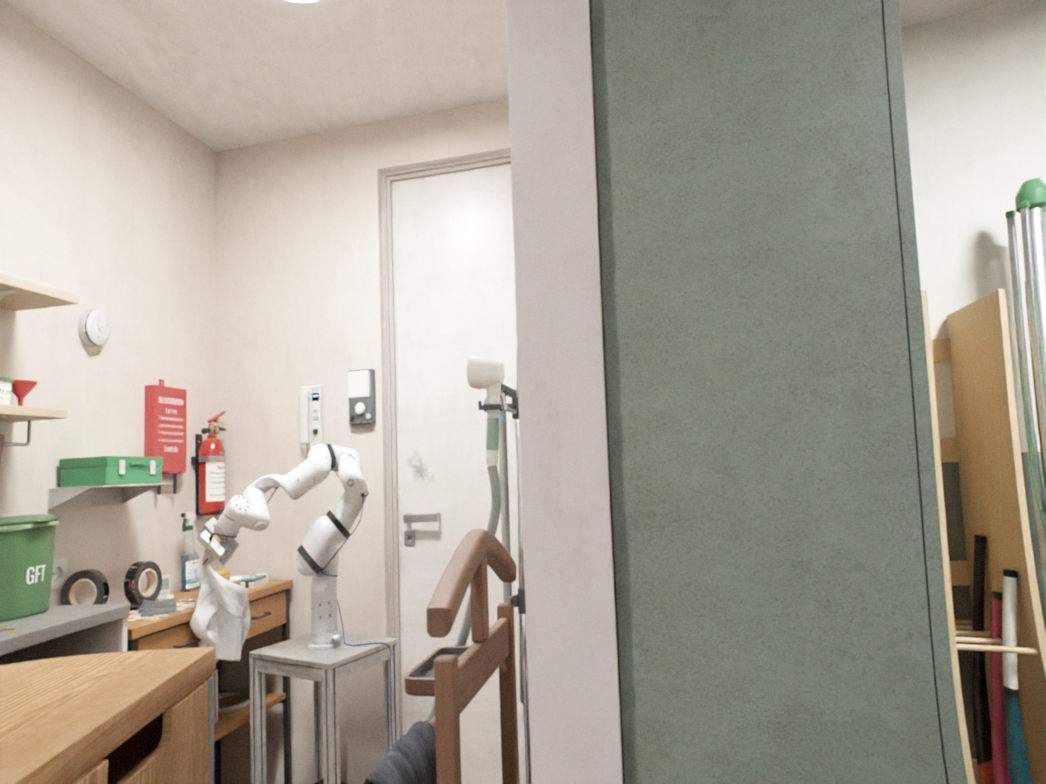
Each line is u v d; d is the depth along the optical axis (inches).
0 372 83.28
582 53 37.18
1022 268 94.76
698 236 36.40
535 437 36.31
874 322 34.10
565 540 35.56
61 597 88.45
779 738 33.78
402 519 116.64
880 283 34.16
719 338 35.78
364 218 118.76
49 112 92.03
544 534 35.84
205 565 95.17
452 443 115.50
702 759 34.54
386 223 119.75
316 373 118.85
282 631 114.59
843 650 33.39
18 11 89.74
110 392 99.25
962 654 93.14
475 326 115.99
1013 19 97.45
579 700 34.84
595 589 35.03
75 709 32.35
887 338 33.91
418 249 119.41
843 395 34.20
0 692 36.85
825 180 35.10
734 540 34.92
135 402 104.00
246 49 97.32
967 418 90.90
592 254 36.28
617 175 37.64
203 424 119.49
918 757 32.33
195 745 39.50
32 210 88.55
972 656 87.36
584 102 36.97
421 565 115.27
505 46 100.15
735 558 34.85
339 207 120.03
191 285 118.16
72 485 88.82
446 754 38.25
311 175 121.77
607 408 36.89
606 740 34.40
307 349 119.58
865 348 34.11
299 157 122.59
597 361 35.82
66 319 92.40
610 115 37.97
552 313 36.57
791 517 34.37
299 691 115.46
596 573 35.08
